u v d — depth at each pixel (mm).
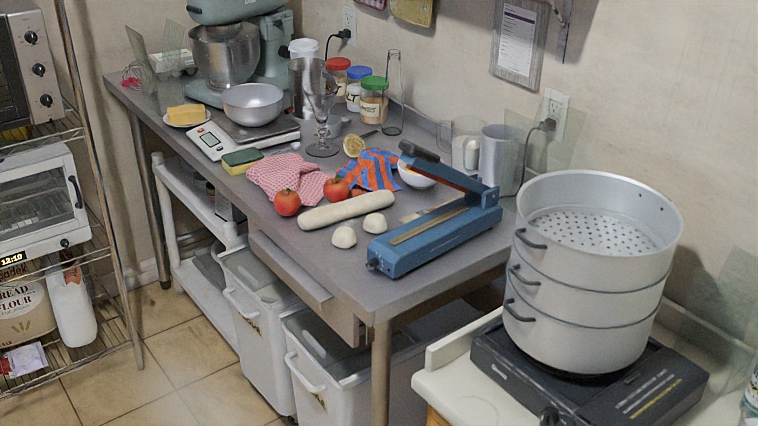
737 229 1325
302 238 1499
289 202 1536
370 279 1380
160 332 2559
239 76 2066
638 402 1194
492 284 1991
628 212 1308
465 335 1386
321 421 1804
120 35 2316
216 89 2095
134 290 2765
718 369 1384
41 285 2232
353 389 1630
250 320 1997
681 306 1486
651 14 1330
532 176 1683
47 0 2129
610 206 1326
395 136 1929
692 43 1281
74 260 2248
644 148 1439
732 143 1279
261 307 1886
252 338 2044
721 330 1395
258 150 1778
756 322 1352
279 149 1854
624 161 1490
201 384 2342
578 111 1548
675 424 1264
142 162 2461
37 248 2017
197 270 2669
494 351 1309
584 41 1476
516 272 1181
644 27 1351
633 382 1234
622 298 1125
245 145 1808
